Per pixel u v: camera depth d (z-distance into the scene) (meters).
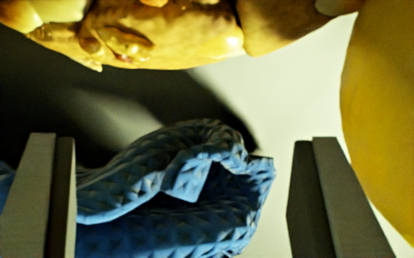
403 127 0.172
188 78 0.245
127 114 0.253
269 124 0.252
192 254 0.243
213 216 0.247
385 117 0.176
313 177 0.119
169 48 0.197
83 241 0.238
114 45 0.193
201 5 0.192
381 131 0.178
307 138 0.254
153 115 0.252
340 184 0.116
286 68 0.241
